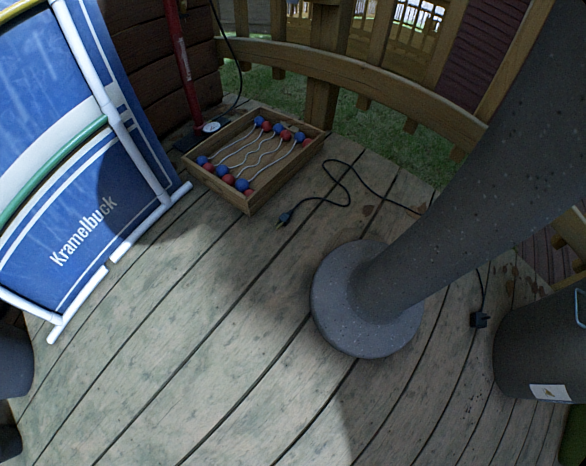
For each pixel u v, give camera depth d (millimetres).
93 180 377
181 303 458
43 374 296
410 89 419
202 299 466
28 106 180
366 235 558
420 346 414
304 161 662
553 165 64
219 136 672
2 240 209
